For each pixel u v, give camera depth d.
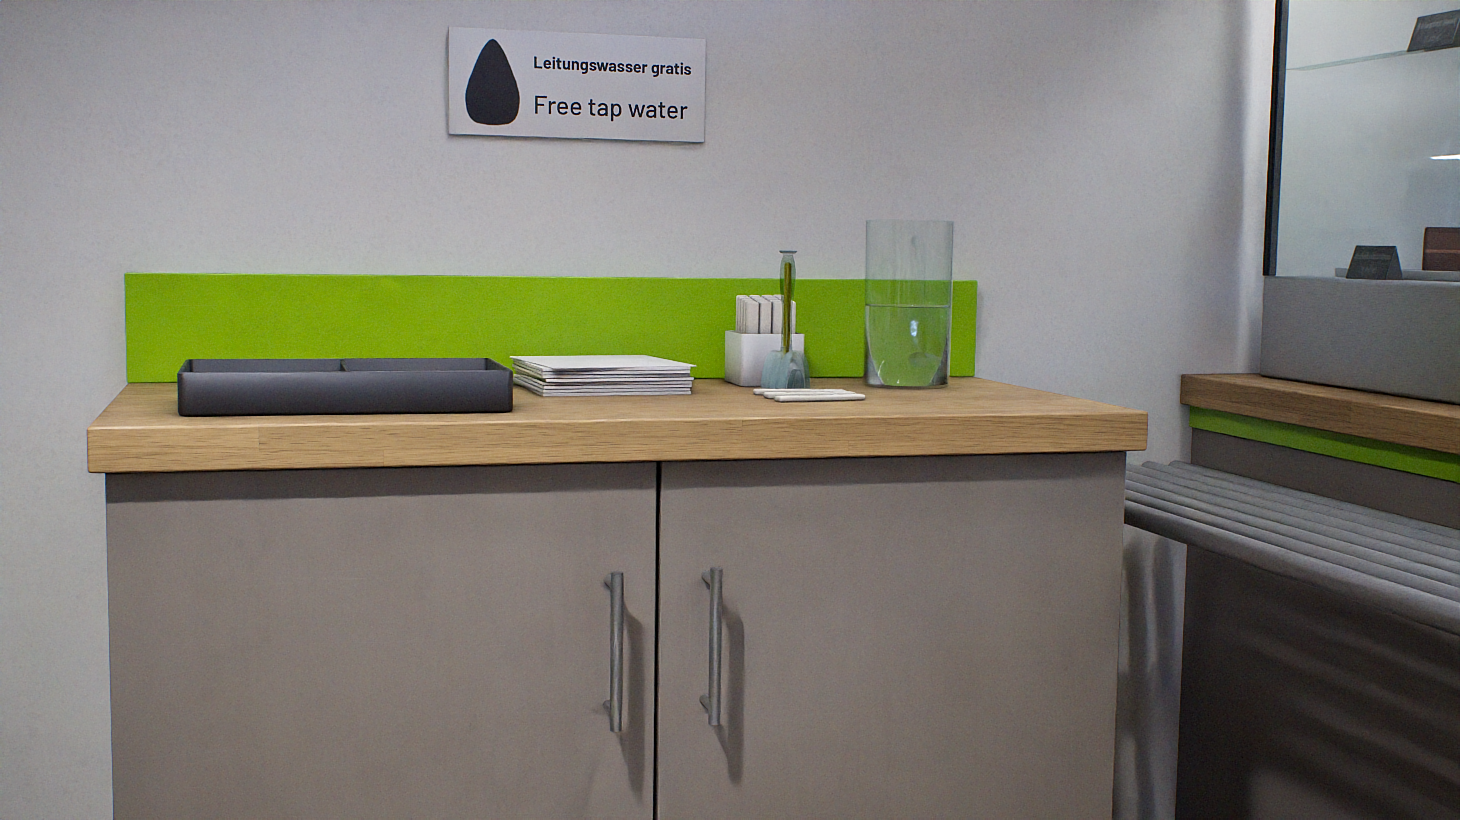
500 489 1.520
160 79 1.807
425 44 1.878
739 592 1.593
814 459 1.600
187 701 1.464
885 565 1.631
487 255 1.922
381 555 1.497
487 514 1.519
